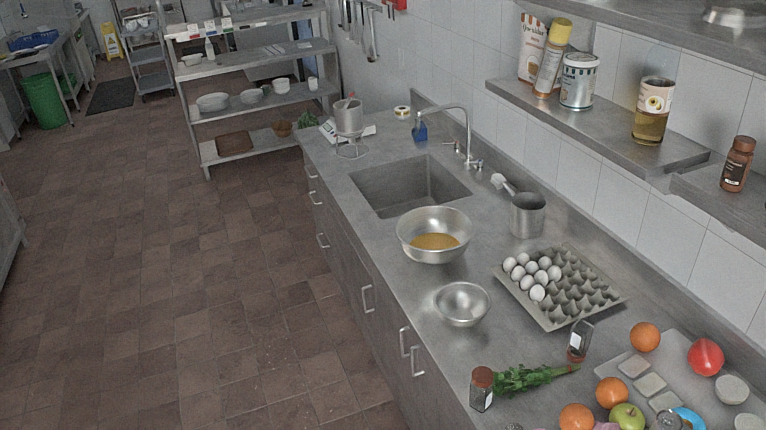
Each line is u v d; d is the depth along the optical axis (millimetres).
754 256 1086
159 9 3423
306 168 2750
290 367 2459
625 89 1345
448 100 2410
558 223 1779
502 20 1810
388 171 2283
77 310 2904
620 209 1491
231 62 3832
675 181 1029
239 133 4445
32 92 5299
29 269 3287
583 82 1318
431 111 1951
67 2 6287
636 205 1422
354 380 2367
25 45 5463
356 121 2245
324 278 3013
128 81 6904
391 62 2989
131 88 6598
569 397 1177
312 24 4644
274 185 4015
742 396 1062
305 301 2855
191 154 4640
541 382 1222
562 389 1199
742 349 1148
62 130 5522
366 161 2285
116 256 3350
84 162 4707
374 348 2239
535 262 1510
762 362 1097
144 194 4063
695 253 1255
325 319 2724
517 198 1752
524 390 1194
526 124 1850
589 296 1417
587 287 1459
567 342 1322
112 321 2808
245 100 4073
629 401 1136
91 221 3764
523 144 1905
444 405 1436
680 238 1293
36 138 5396
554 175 1769
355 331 2634
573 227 1706
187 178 4237
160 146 4861
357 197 2028
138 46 8549
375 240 1776
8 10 5866
